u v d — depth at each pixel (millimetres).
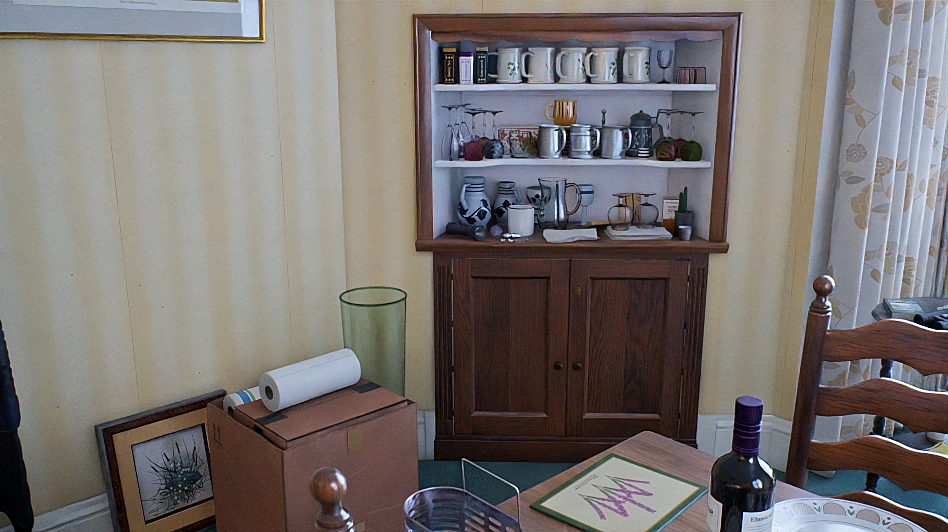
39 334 2244
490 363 2959
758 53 2671
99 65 2226
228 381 2666
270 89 2583
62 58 2160
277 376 2293
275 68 2582
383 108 2761
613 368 2946
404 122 2770
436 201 2871
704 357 2933
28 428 2268
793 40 2657
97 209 2290
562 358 2931
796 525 1224
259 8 2487
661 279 2856
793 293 2836
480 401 2997
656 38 2674
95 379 2370
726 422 2975
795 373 2881
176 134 2404
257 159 2596
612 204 3153
